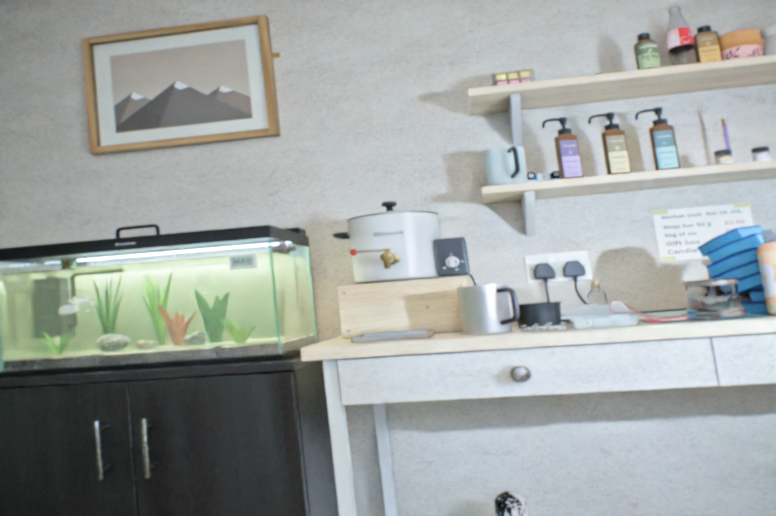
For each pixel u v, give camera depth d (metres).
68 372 1.445
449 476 1.655
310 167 1.780
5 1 1.956
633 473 1.597
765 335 1.115
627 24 1.700
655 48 1.529
